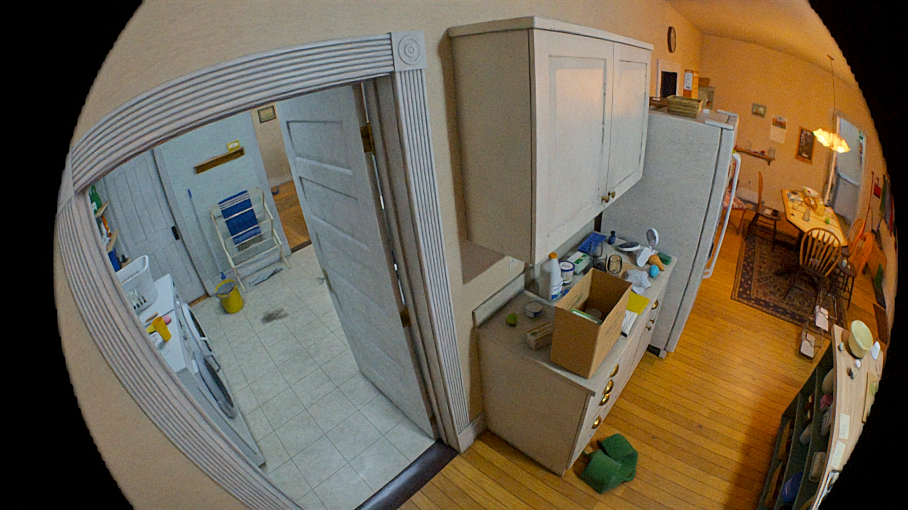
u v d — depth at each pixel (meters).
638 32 2.115
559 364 1.383
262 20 0.576
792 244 3.400
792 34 1.860
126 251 2.604
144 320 1.637
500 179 1.134
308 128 1.341
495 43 0.898
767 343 2.350
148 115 0.452
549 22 0.821
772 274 3.143
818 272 2.389
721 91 4.451
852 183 3.808
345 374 2.550
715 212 1.729
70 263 0.353
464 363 1.678
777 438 1.522
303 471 1.825
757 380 2.067
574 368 1.331
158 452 0.613
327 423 2.158
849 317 2.287
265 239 3.966
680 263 2.024
